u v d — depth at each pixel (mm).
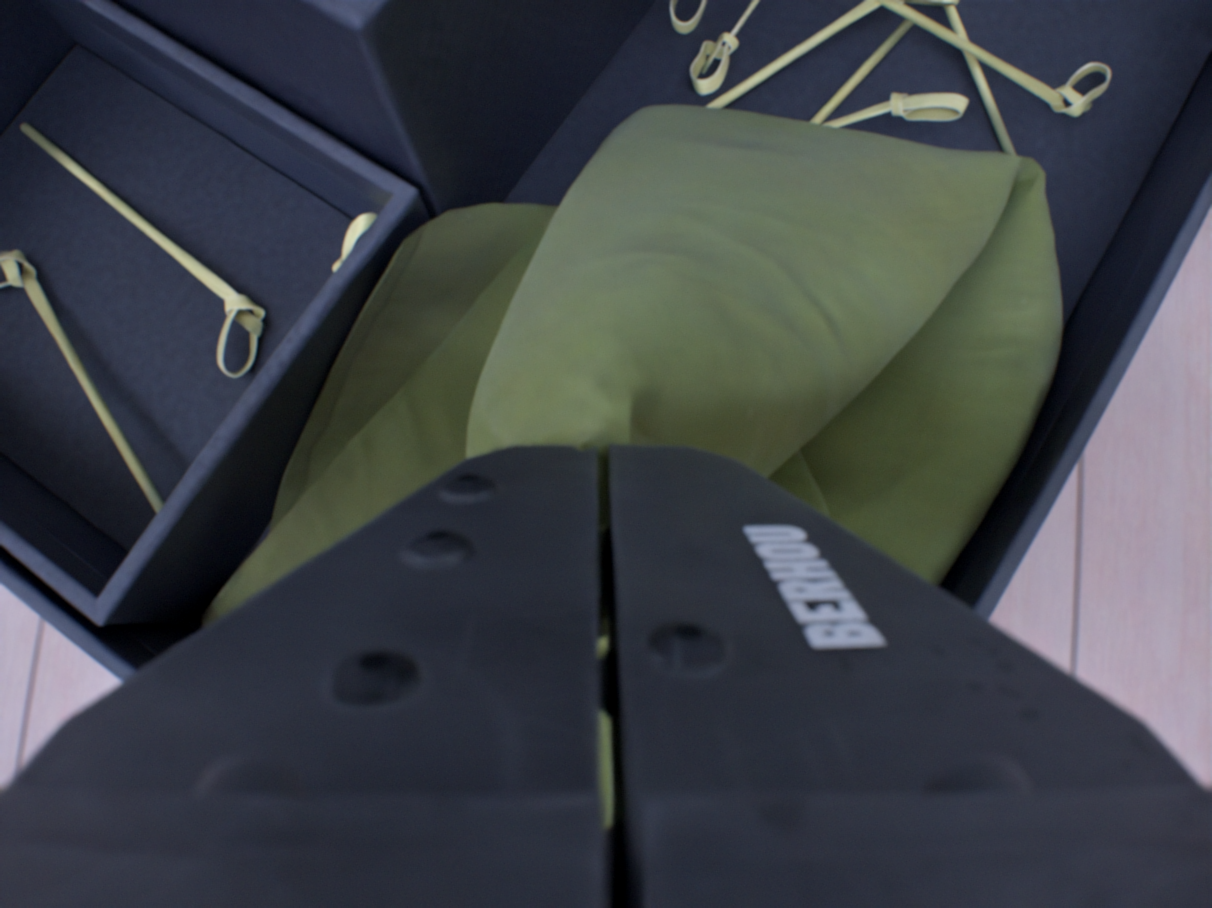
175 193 202
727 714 56
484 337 183
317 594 71
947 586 171
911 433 169
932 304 160
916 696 58
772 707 56
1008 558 152
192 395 193
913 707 57
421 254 172
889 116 209
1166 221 174
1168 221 173
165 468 191
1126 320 164
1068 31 213
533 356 130
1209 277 206
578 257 142
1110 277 189
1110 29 213
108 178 202
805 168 160
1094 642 192
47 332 196
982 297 175
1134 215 198
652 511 88
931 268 159
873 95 210
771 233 143
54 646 192
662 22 213
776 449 140
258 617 67
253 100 166
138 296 197
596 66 204
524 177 206
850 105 209
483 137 174
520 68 170
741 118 175
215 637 64
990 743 53
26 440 192
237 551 185
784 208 150
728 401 125
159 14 167
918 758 52
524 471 99
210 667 60
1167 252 163
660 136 170
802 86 210
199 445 192
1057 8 214
